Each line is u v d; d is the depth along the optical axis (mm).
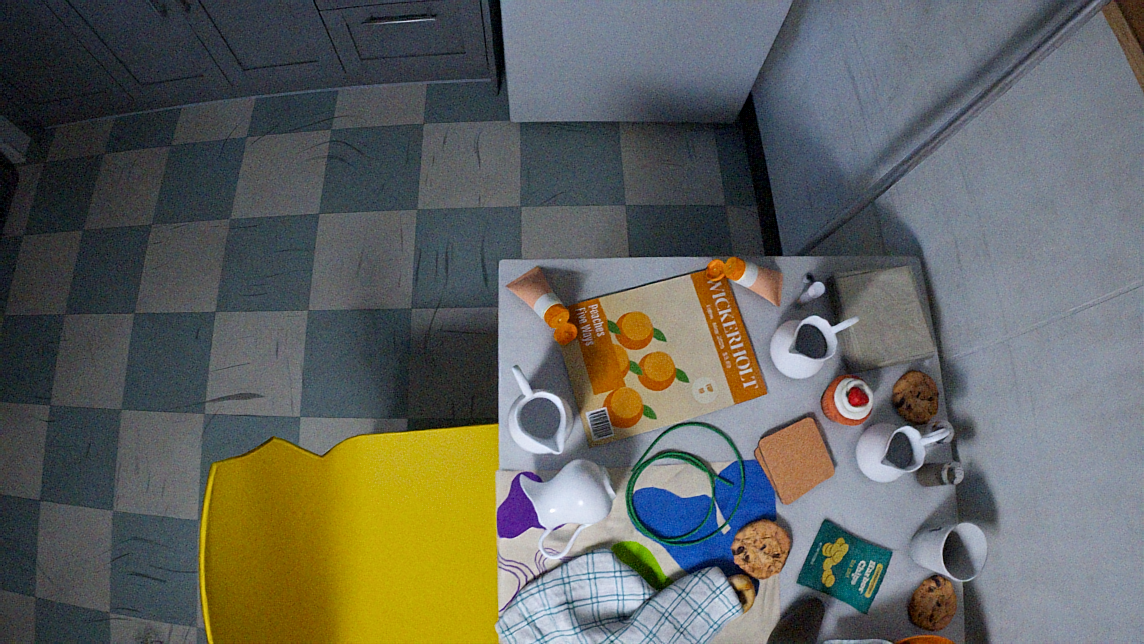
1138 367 493
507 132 1820
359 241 1708
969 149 789
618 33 1404
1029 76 639
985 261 770
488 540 1043
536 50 1464
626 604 735
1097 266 555
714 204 1748
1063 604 567
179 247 1704
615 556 752
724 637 732
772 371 847
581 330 861
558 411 818
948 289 866
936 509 780
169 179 1780
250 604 777
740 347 853
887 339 831
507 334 864
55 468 1483
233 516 782
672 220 1731
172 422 1538
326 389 1576
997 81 603
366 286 1666
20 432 1512
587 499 711
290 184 1768
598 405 828
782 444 804
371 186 1763
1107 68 507
